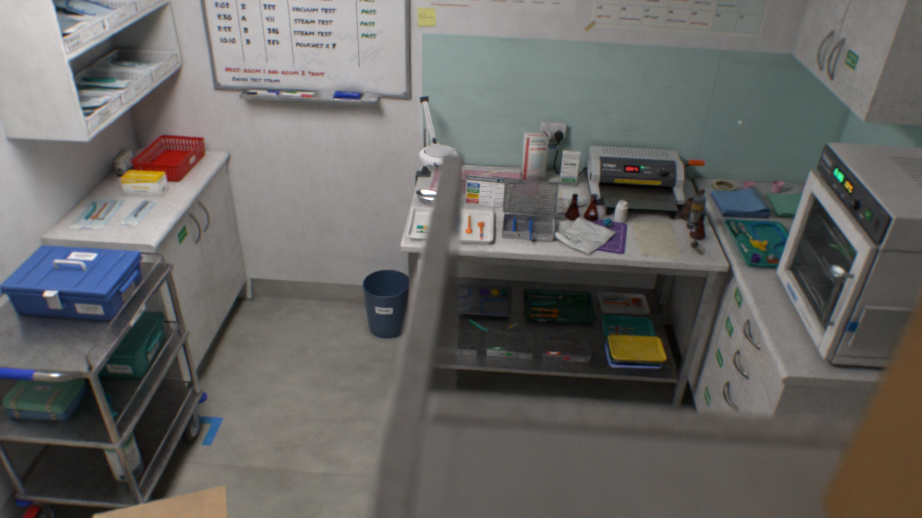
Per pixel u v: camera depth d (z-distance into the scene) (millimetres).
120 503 2466
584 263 2738
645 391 3343
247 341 3545
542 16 2927
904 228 1909
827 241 2465
